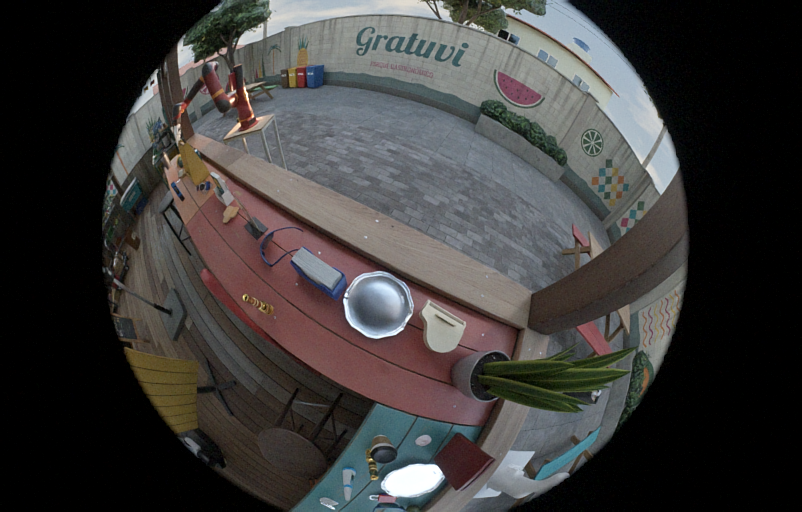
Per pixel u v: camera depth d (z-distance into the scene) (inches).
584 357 49.20
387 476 8.00
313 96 152.14
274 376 37.64
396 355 18.17
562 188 138.52
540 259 78.72
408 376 16.97
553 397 4.67
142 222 39.83
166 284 35.96
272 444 11.10
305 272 18.77
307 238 23.90
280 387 36.18
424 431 13.03
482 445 10.28
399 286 21.93
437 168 99.77
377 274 22.20
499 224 85.40
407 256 22.74
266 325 16.91
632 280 5.79
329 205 24.91
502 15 83.45
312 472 9.36
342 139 102.75
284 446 11.72
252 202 25.36
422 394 15.88
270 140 96.67
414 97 166.69
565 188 142.15
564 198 126.89
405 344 19.00
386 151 101.26
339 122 116.31
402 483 7.27
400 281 22.16
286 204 23.88
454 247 73.26
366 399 40.17
